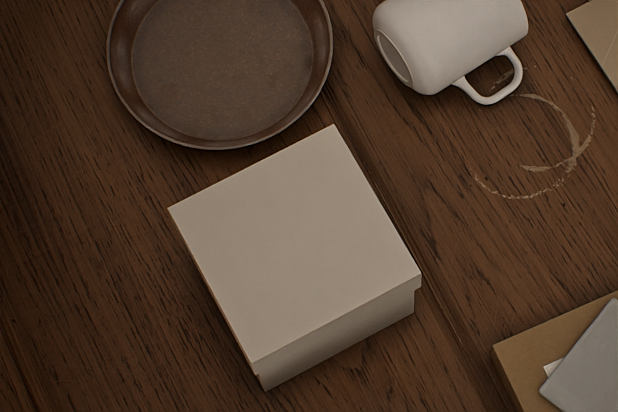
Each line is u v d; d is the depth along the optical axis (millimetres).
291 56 1280
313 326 1104
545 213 1245
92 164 1252
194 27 1287
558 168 1258
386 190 1249
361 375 1199
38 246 1228
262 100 1267
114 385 1193
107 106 1269
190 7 1293
